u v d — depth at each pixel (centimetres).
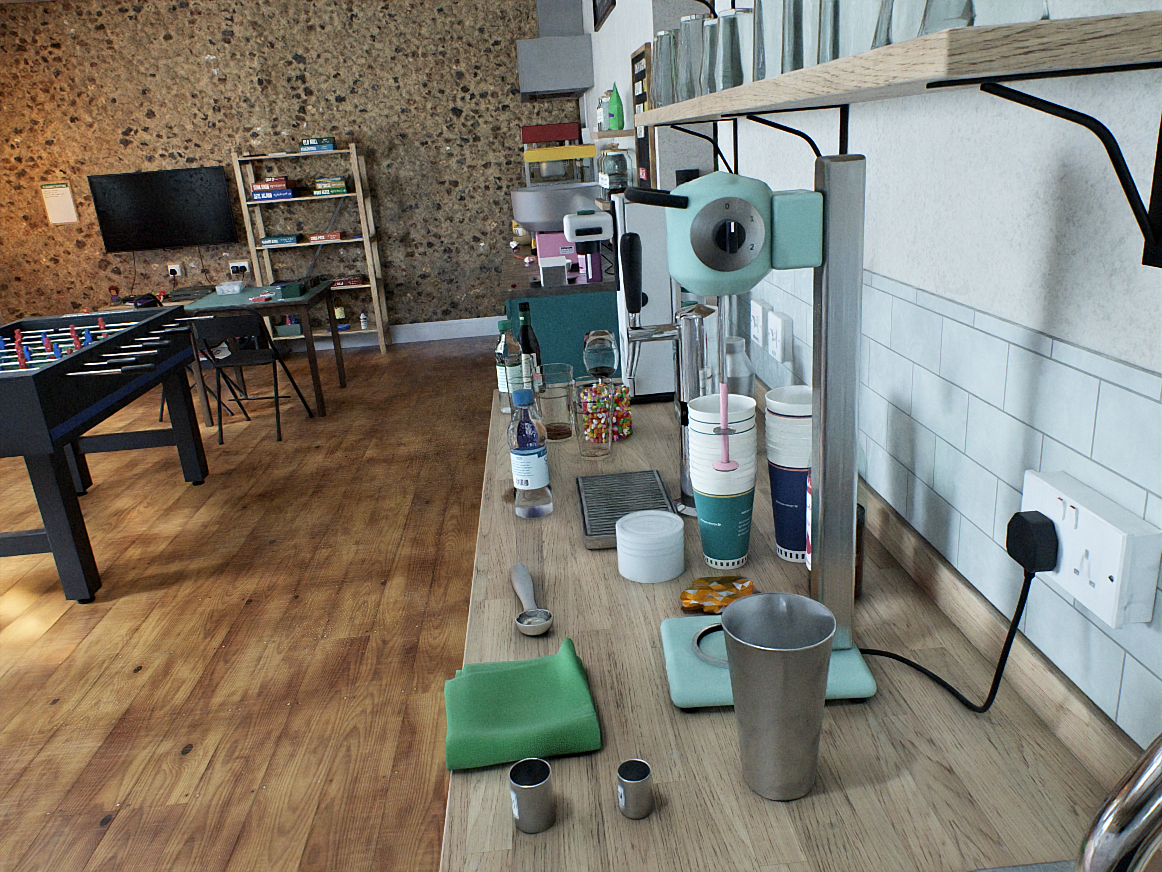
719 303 87.9
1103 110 74.4
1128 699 77.1
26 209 702.9
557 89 549.4
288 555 360.1
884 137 119.3
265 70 681.3
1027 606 92.2
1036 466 88.0
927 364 110.5
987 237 94.9
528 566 130.7
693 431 119.6
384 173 710.1
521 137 707.0
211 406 596.7
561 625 114.1
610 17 429.5
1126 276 73.4
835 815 79.4
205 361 709.0
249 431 533.3
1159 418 69.9
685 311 134.7
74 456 438.4
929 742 87.6
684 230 82.5
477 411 536.2
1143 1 68.8
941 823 77.6
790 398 125.0
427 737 241.0
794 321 165.8
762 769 80.7
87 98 680.1
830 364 87.8
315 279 580.7
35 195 699.8
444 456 461.8
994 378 94.5
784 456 119.5
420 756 233.7
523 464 143.7
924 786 82.0
